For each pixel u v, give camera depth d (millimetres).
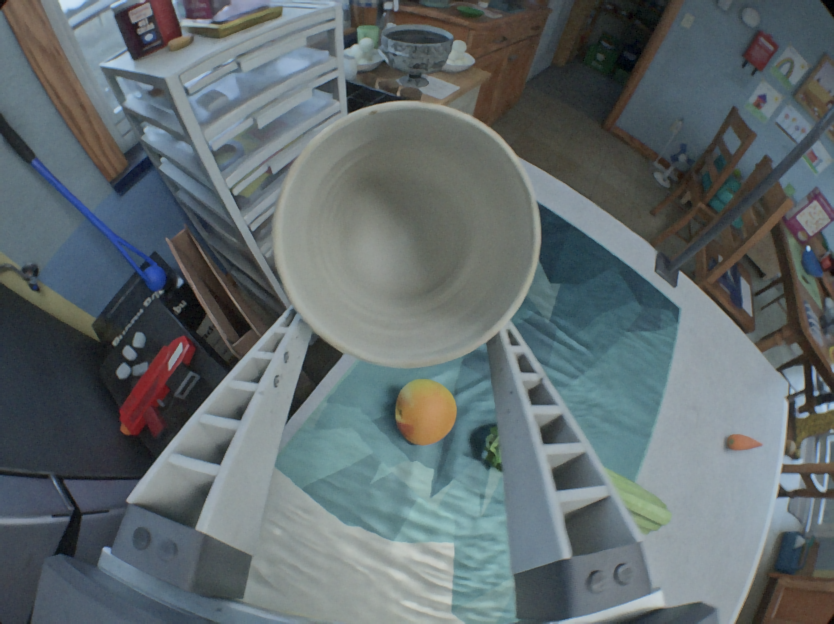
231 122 364
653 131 1873
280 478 327
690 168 1865
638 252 529
